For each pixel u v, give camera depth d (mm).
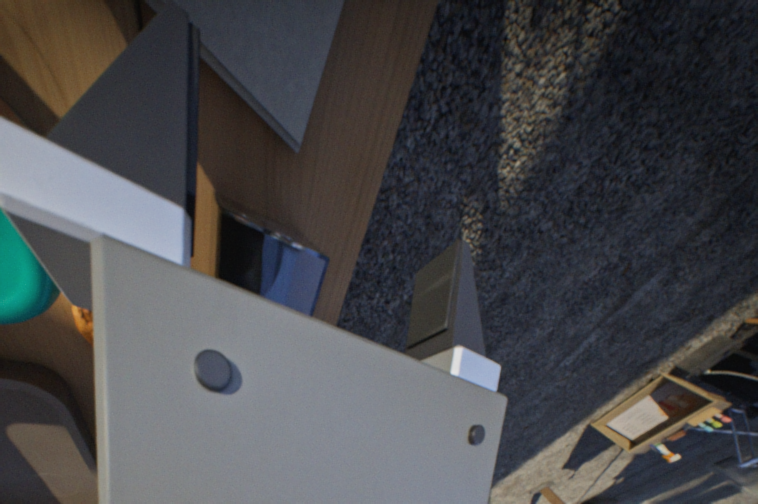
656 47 687
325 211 204
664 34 675
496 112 708
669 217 1040
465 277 84
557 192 886
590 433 2451
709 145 885
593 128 781
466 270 84
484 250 979
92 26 129
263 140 170
